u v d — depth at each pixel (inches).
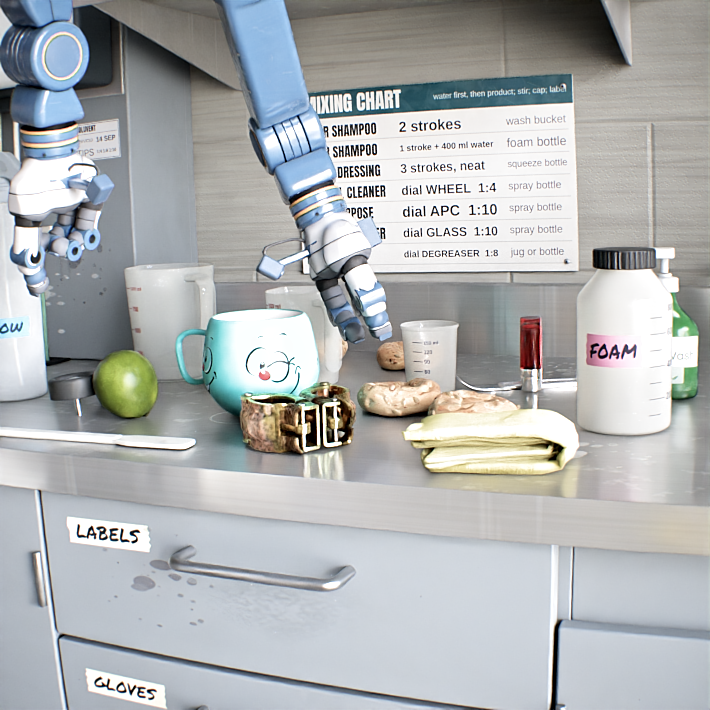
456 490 31.63
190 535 36.50
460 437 33.35
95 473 37.03
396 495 32.45
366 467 34.61
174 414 44.02
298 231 61.08
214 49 57.16
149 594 37.70
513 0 53.95
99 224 57.96
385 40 57.13
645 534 29.53
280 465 35.22
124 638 38.57
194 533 36.42
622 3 48.74
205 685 37.41
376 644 34.27
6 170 46.97
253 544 35.51
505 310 56.05
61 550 39.08
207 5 52.72
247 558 35.71
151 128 58.28
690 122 51.45
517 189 55.31
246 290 62.05
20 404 47.15
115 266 57.96
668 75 51.44
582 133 53.72
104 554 38.24
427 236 57.73
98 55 54.05
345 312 44.17
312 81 59.24
